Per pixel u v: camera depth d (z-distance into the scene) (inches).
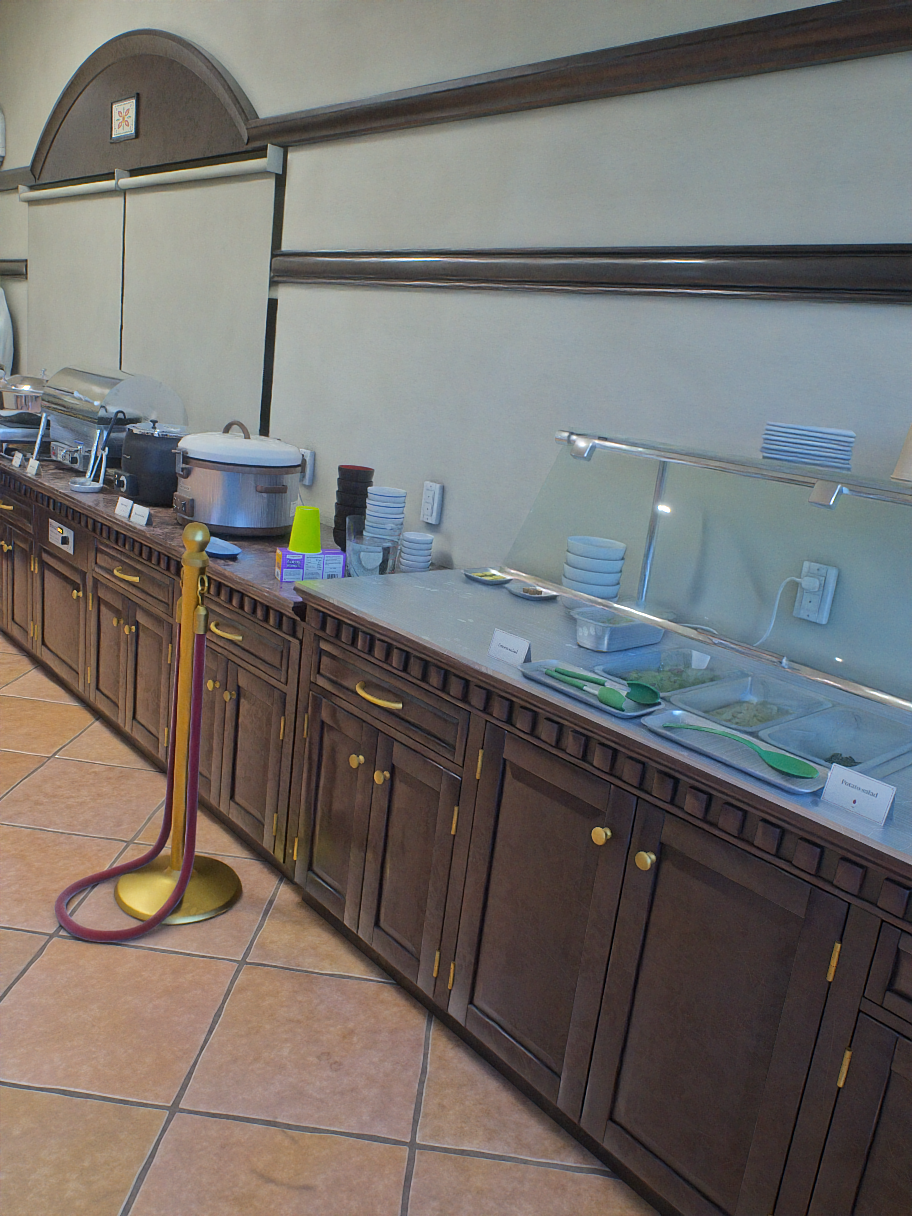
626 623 75.59
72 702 139.60
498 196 101.39
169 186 154.77
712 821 57.07
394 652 78.28
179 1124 67.54
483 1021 74.06
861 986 50.74
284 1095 71.29
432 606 83.82
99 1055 73.00
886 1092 50.47
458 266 105.44
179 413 144.25
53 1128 65.92
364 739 82.86
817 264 75.08
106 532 122.85
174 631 110.96
